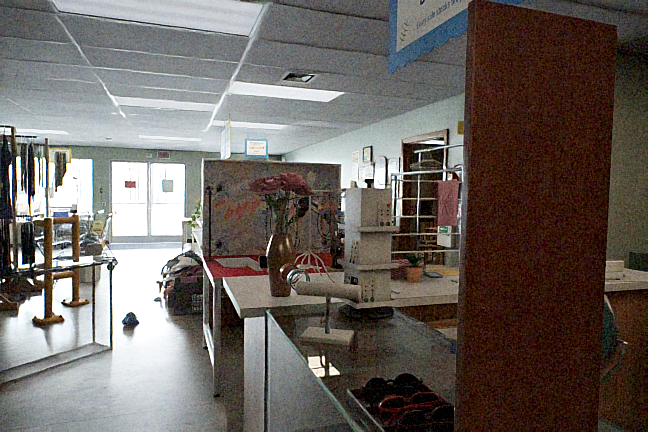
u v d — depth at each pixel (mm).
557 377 660
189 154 11537
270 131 7655
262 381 1830
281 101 5137
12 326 4325
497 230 611
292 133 7860
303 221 4086
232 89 4602
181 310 4982
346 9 2548
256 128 7317
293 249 1881
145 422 2577
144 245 10880
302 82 4213
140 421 2587
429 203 10779
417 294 1971
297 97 4930
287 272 1861
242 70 3862
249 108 5598
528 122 618
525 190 623
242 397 2913
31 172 5681
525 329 636
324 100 5063
